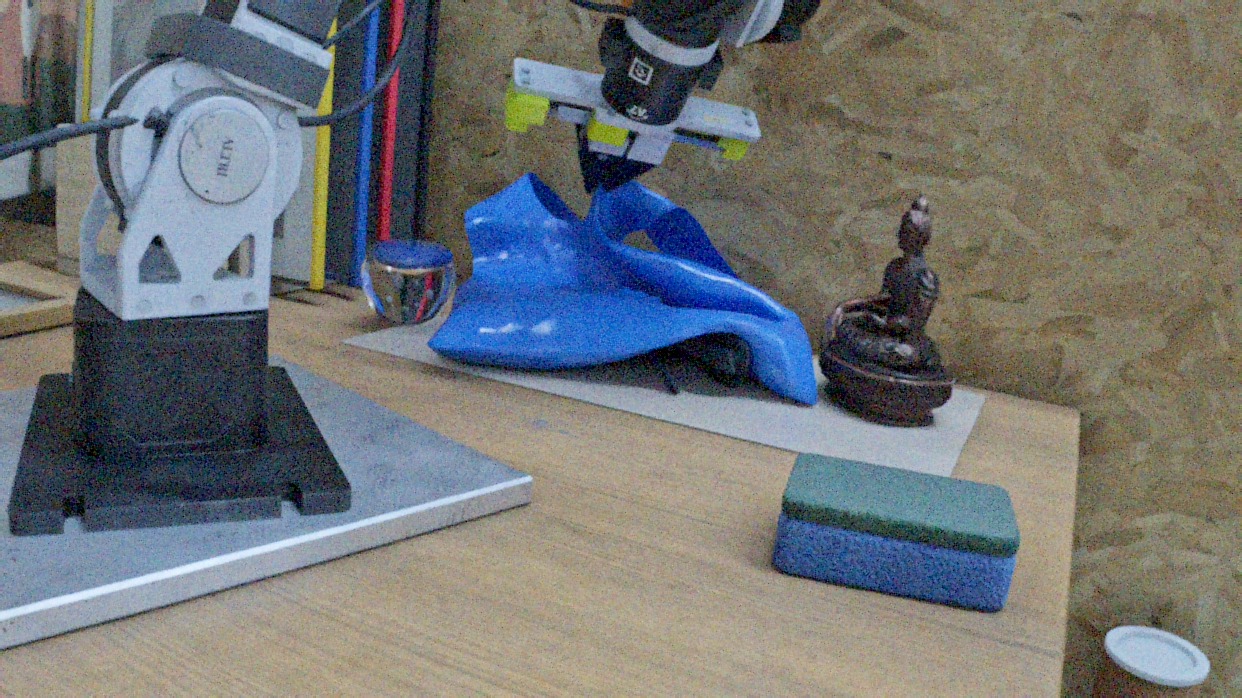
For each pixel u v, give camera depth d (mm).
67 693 260
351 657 301
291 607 326
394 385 587
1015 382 716
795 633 345
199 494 353
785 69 747
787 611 361
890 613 365
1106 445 694
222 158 366
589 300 657
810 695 307
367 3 738
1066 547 441
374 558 369
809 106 745
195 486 359
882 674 322
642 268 687
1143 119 640
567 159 845
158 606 312
